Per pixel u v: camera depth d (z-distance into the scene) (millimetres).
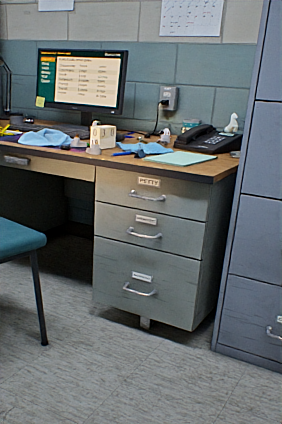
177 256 1517
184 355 1595
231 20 1903
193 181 1374
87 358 1552
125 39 2156
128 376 1471
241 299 1504
